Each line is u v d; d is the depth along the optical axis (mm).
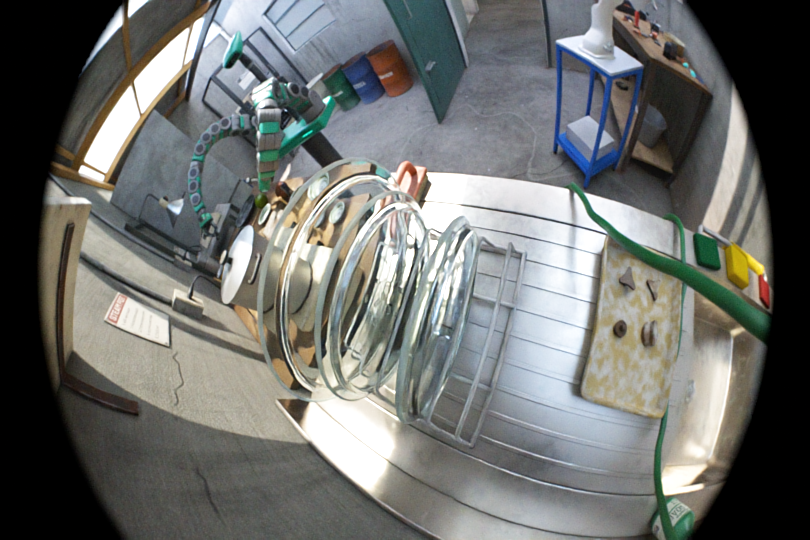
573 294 314
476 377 237
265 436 275
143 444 79
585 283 310
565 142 1109
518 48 1821
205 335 445
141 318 247
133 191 737
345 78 2464
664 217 259
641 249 143
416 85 2305
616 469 174
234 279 436
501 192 433
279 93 766
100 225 270
